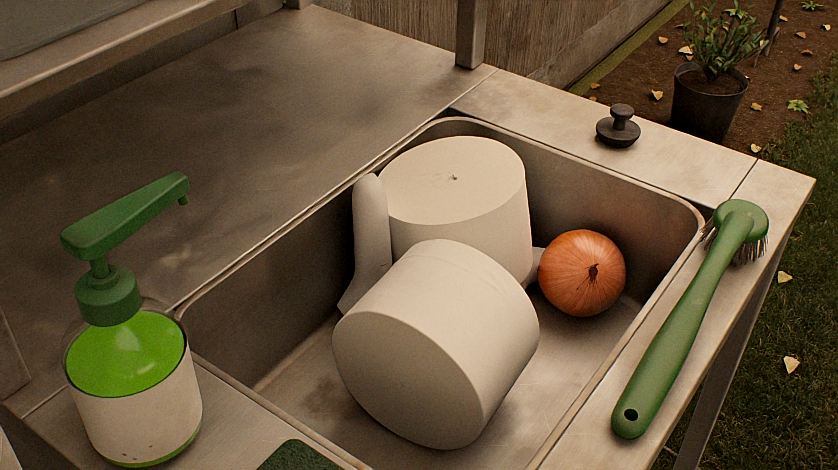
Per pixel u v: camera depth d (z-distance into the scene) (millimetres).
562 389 699
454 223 668
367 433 661
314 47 912
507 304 613
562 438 512
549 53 2250
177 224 669
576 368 717
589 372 714
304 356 723
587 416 526
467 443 610
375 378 629
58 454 504
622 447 508
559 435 516
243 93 832
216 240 654
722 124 2167
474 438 602
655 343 550
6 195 695
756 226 625
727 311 601
